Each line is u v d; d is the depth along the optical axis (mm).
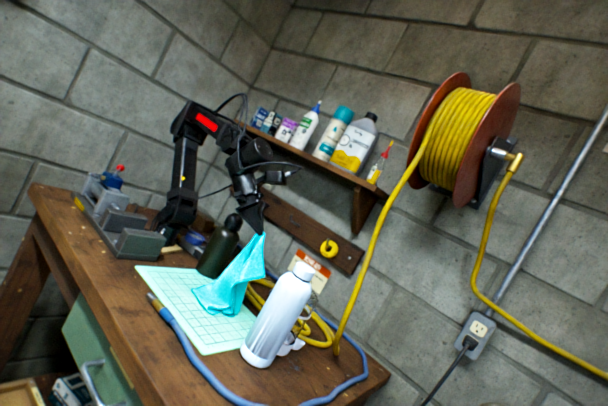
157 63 1189
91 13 993
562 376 735
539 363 761
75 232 759
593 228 763
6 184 1023
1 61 900
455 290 887
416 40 1115
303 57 1382
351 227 1090
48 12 925
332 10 1354
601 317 724
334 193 1154
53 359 1389
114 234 812
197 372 535
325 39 1336
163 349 545
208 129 886
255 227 772
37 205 838
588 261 755
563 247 784
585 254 760
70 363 1458
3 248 1090
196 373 532
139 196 1353
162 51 1181
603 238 750
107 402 557
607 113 768
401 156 1052
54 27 948
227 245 873
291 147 1092
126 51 1100
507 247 845
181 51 1225
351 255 1045
